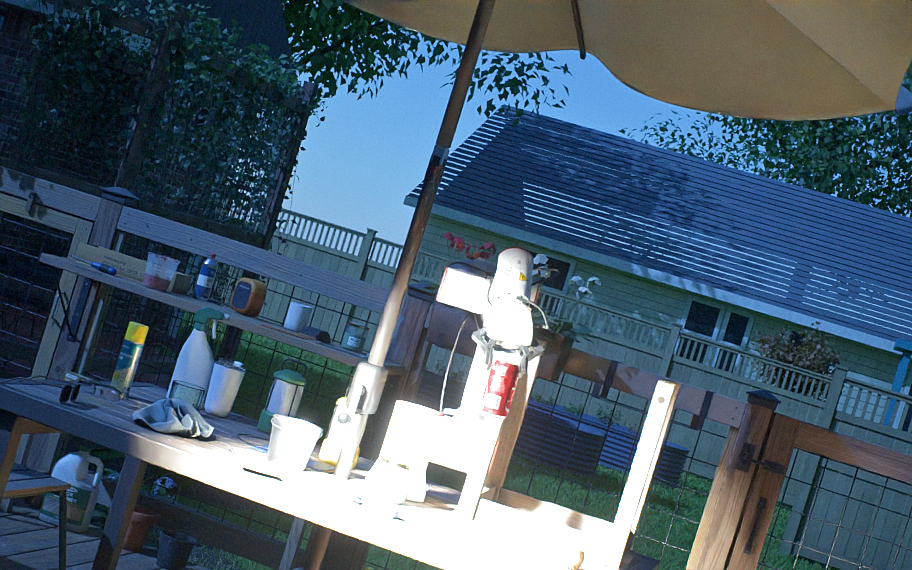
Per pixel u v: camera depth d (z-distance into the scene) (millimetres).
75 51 9297
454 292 3635
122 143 13197
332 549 5760
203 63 9489
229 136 12496
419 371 5742
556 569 3494
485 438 3703
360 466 4166
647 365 23014
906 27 3243
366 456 5752
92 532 5872
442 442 3832
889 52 3363
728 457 5456
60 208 6117
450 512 3850
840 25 3459
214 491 9819
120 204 6055
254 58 10406
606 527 4000
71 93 9187
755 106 4421
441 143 3868
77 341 6060
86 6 9115
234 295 5814
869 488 16093
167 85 9449
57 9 8965
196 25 9745
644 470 3634
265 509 9860
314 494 3493
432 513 3746
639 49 4563
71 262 5729
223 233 10979
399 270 3873
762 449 5454
